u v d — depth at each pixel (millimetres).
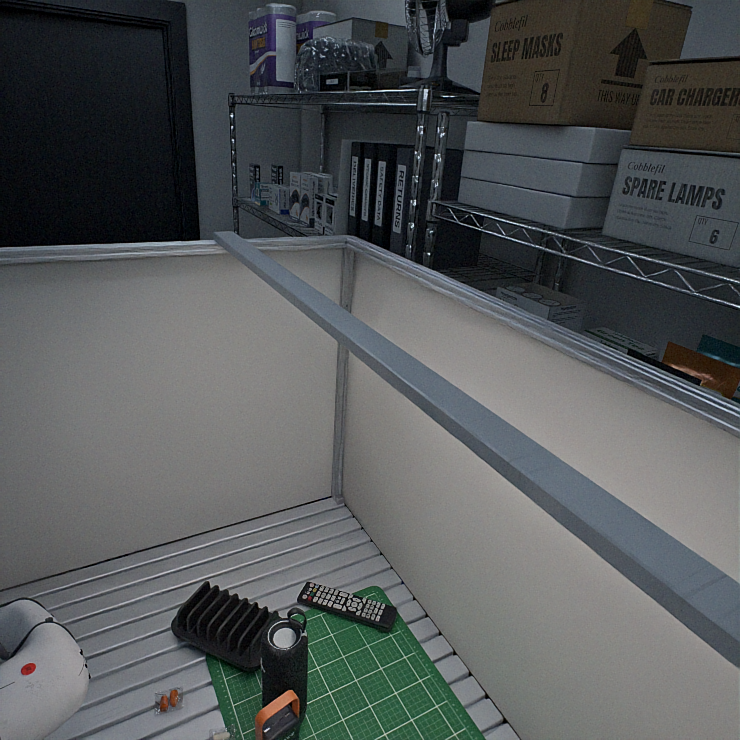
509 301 1234
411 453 1024
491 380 789
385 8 1960
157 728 831
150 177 2625
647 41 853
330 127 2487
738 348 906
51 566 1078
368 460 1194
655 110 750
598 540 298
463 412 411
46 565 1072
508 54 922
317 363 1196
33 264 859
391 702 891
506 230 1577
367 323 1104
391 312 1012
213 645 933
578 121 858
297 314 1124
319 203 1783
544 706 791
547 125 890
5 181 2414
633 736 653
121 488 1085
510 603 826
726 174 680
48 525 1041
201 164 2630
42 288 878
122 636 972
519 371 735
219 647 930
